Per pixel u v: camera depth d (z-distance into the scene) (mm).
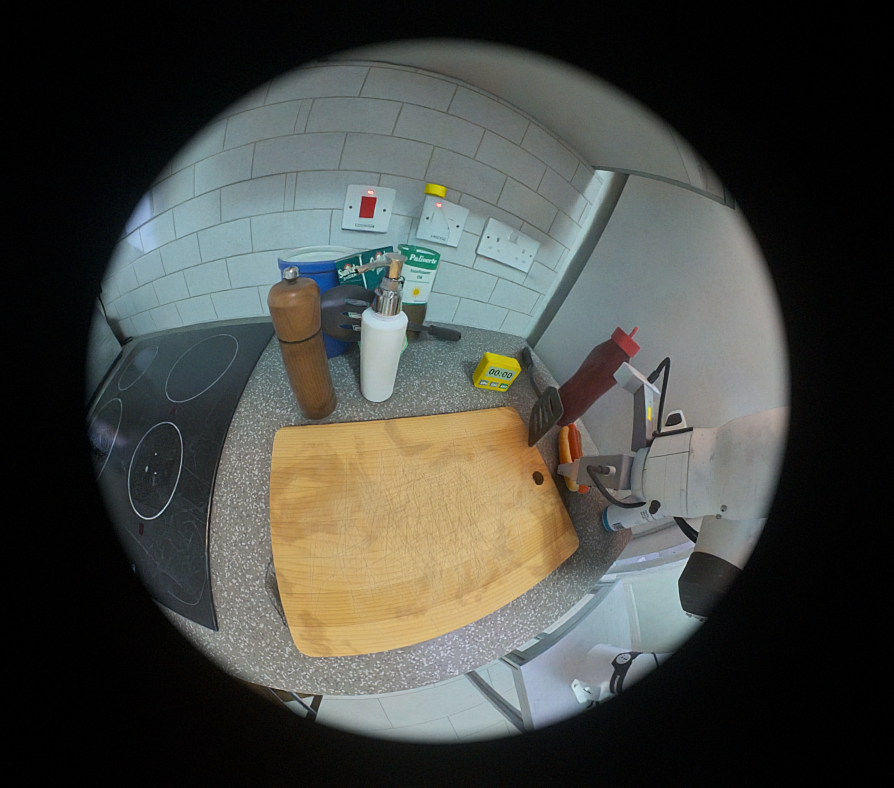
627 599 494
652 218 141
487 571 142
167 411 113
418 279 288
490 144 161
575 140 111
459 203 258
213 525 88
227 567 69
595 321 353
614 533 201
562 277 426
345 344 302
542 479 235
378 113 92
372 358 200
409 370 326
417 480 194
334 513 147
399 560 135
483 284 411
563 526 189
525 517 191
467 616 105
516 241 322
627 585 572
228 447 149
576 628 167
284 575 89
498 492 207
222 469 131
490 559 151
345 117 83
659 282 186
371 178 192
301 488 150
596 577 147
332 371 278
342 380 273
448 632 91
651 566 149
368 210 231
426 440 230
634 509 166
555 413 226
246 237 182
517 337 550
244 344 246
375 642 71
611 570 239
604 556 172
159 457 76
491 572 141
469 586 129
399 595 111
